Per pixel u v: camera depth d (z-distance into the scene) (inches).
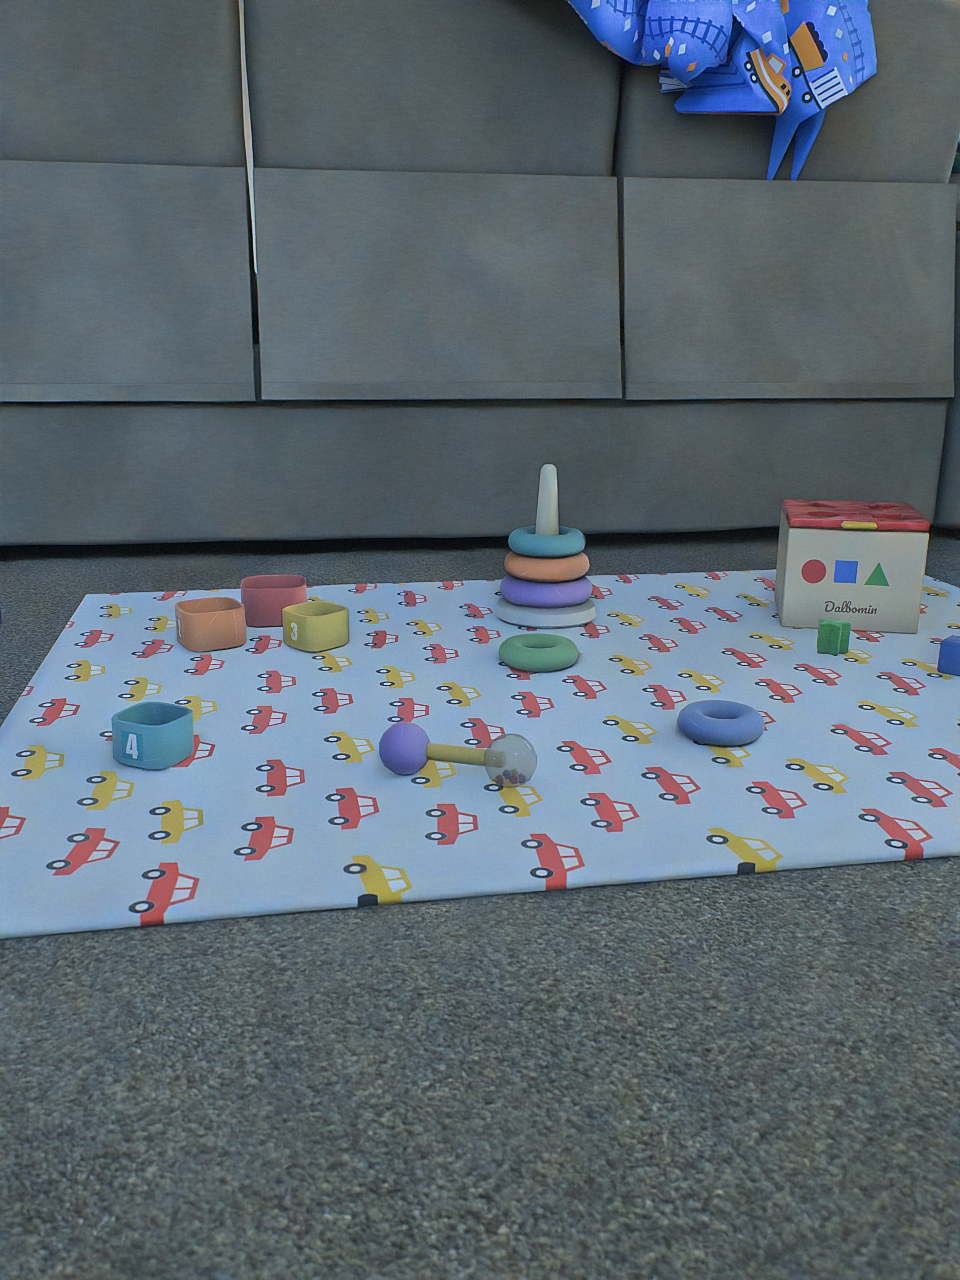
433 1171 19.82
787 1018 24.23
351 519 70.05
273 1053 22.98
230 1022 23.98
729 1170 19.89
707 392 70.50
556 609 54.23
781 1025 23.99
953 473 74.77
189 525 68.67
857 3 65.61
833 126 69.40
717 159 69.56
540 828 32.56
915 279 71.99
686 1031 23.76
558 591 53.73
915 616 53.19
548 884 29.43
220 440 67.55
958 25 67.56
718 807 34.14
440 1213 18.90
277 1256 18.03
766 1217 18.87
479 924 27.91
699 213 69.62
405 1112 21.28
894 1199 19.29
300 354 66.38
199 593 60.27
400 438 69.11
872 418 73.22
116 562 69.58
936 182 72.02
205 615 49.46
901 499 75.13
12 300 64.17
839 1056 23.00
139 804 34.26
